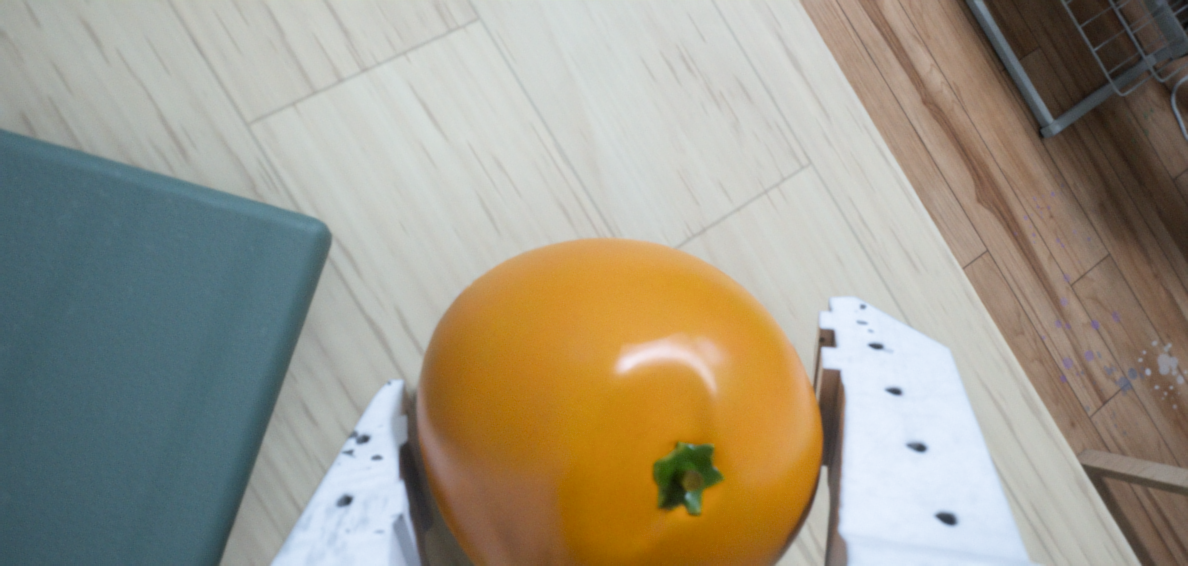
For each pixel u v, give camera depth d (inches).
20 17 3.94
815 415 3.04
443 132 4.47
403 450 3.27
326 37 4.36
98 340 3.39
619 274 2.91
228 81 4.18
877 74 46.48
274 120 4.21
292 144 4.22
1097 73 51.61
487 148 4.53
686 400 2.59
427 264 4.33
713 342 2.72
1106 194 50.18
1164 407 48.81
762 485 2.64
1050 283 47.76
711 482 2.56
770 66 5.17
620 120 4.80
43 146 3.47
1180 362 49.76
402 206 4.34
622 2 4.93
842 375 3.41
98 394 3.35
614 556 2.56
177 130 4.07
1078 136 50.27
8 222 3.36
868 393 3.27
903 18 47.69
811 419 2.96
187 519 3.38
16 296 3.32
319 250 3.75
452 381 2.82
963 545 2.45
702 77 5.01
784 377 2.88
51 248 3.39
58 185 3.43
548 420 2.50
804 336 4.93
